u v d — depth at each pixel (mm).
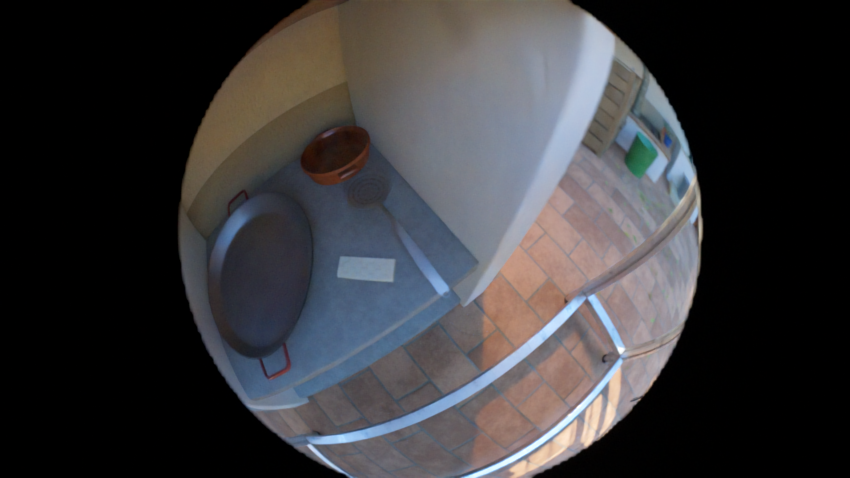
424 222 480
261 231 452
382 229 469
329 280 409
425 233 467
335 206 496
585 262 849
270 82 341
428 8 156
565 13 67
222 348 262
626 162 1222
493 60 161
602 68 117
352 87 493
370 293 401
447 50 192
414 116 337
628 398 449
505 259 501
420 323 674
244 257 412
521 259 855
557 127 157
